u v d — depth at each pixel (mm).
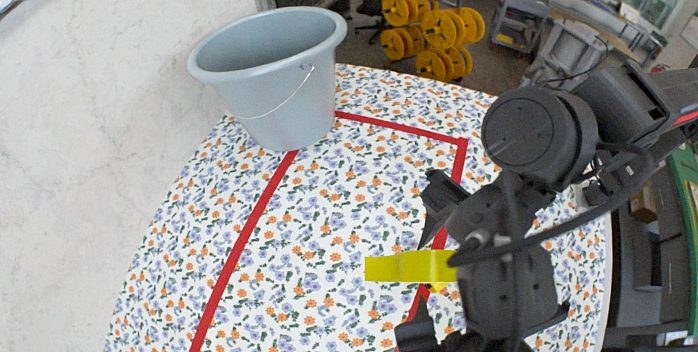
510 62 2299
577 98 127
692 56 819
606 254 437
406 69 2122
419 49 1939
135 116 361
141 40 296
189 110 500
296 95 399
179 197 503
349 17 2668
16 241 139
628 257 1094
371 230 475
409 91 664
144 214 447
